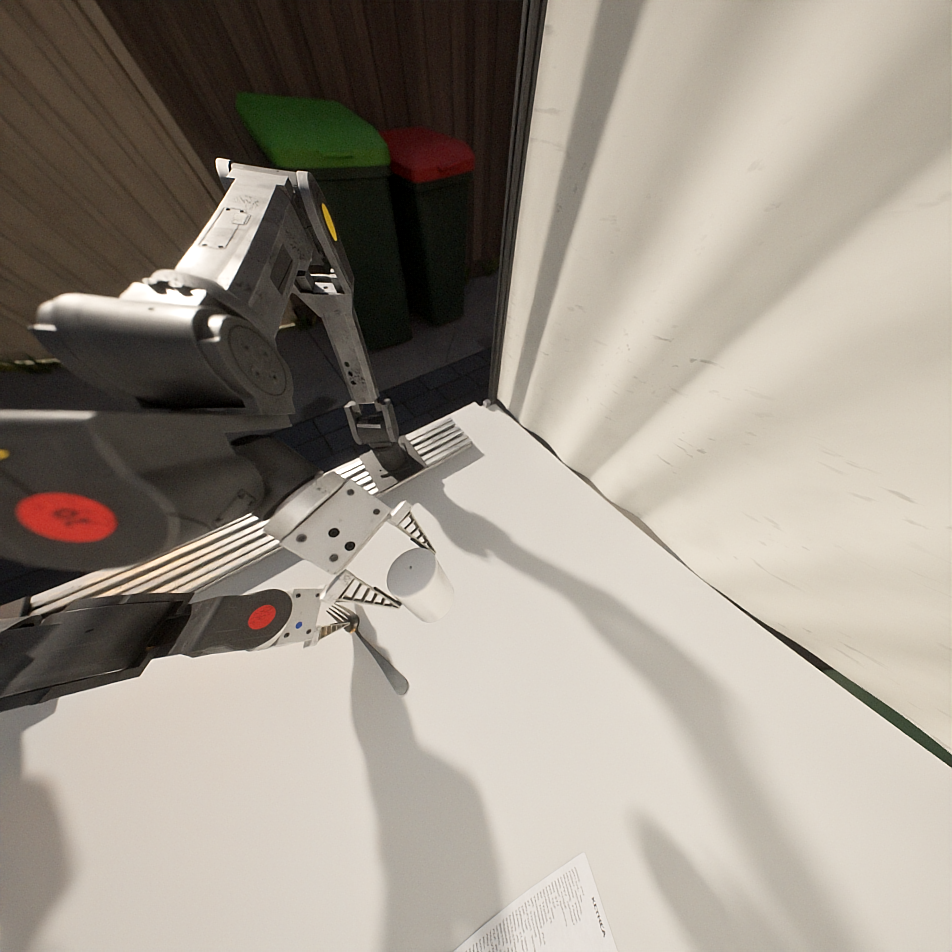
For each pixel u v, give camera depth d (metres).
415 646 0.439
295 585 0.496
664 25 0.277
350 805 0.359
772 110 0.252
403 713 0.397
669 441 0.416
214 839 0.357
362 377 0.428
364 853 0.343
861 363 0.266
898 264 0.241
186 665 0.441
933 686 0.375
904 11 0.214
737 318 0.304
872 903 0.348
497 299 0.530
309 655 0.437
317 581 0.499
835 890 0.349
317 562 0.192
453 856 0.340
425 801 0.358
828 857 0.357
